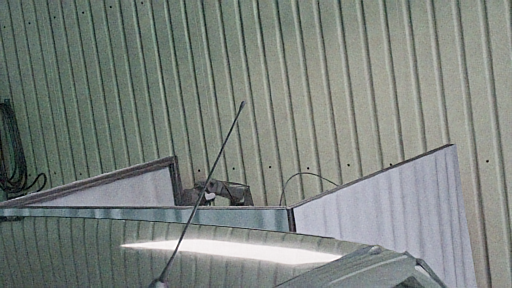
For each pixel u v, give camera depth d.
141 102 5.312
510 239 4.137
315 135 4.659
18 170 6.068
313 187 4.705
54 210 3.414
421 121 4.298
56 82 5.707
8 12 5.870
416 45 4.233
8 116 6.028
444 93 4.201
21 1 5.788
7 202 3.735
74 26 5.529
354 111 4.498
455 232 3.581
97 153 5.608
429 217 3.431
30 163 5.984
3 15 5.893
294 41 4.622
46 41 5.696
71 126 5.694
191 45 5.036
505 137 4.057
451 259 3.533
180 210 3.048
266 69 4.768
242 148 4.933
